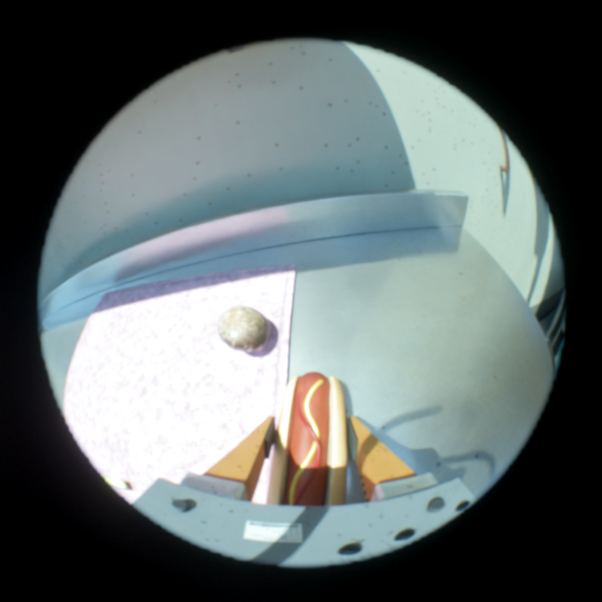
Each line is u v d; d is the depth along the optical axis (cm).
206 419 16.5
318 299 24.7
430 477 6.3
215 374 19.4
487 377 15.4
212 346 21.6
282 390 17.8
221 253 32.6
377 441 10.7
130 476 11.7
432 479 6.1
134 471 12.3
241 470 8.2
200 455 14.3
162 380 19.3
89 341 24.2
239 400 17.5
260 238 31.7
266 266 29.9
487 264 25.2
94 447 12.6
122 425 15.7
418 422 14.6
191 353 21.3
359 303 23.6
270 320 23.0
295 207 29.0
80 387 18.5
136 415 16.6
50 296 30.5
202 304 25.9
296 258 30.2
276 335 21.6
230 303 25.4
